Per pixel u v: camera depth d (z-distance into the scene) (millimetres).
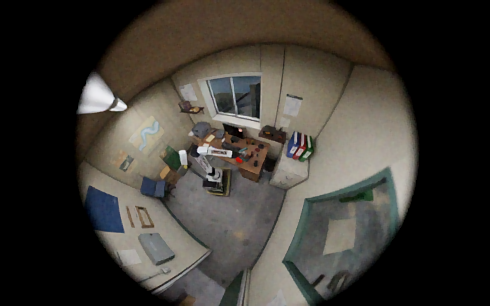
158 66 357
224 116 1924
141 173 1252
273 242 941
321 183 677
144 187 1209
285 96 927
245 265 867
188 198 1842
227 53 713
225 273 716
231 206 1735
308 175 1048
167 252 421
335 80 467
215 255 1009
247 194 1884
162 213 1234
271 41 443
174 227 1116
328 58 352
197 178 2190
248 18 127
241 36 335
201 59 841
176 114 1887
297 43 372
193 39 223
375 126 173
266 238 1243
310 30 130
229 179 1927
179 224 1334
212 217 1578
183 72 1106
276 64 665
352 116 392
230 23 157
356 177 283
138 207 726
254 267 764
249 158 1623
